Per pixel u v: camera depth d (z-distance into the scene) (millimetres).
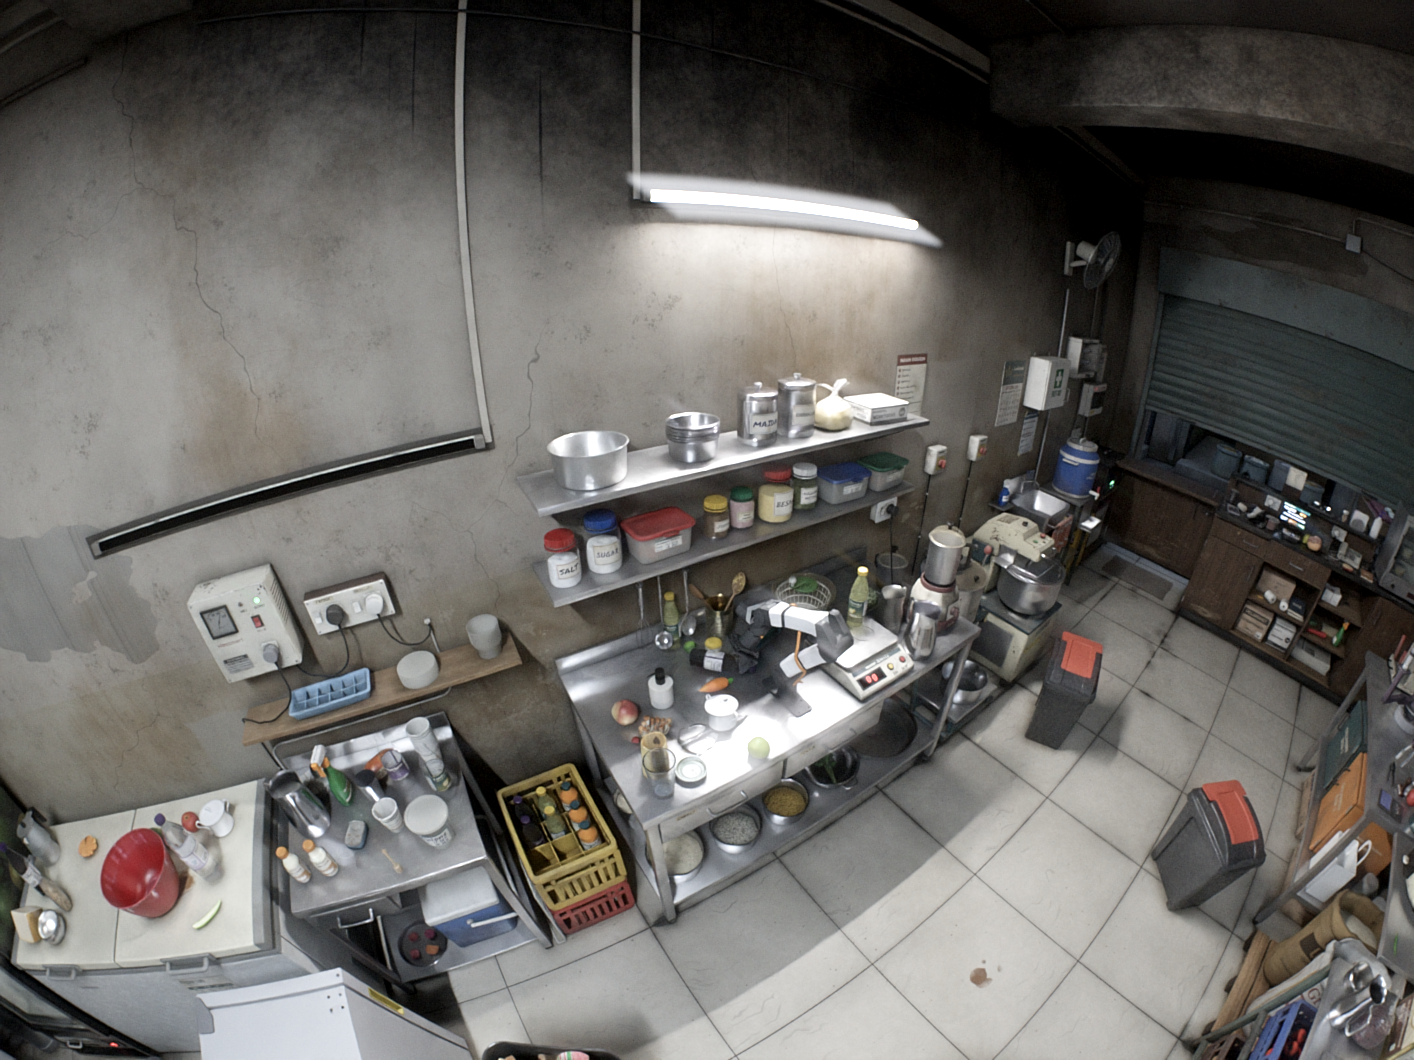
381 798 1254
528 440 1418
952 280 2122
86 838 674
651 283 1432
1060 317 2809
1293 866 1231
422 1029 925
